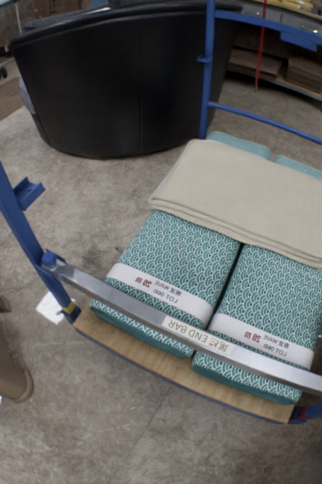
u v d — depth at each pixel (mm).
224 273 607
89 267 919
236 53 1923
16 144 1430
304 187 742
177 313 543
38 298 846
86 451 556
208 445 567
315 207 698
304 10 1222
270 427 580
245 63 1725
